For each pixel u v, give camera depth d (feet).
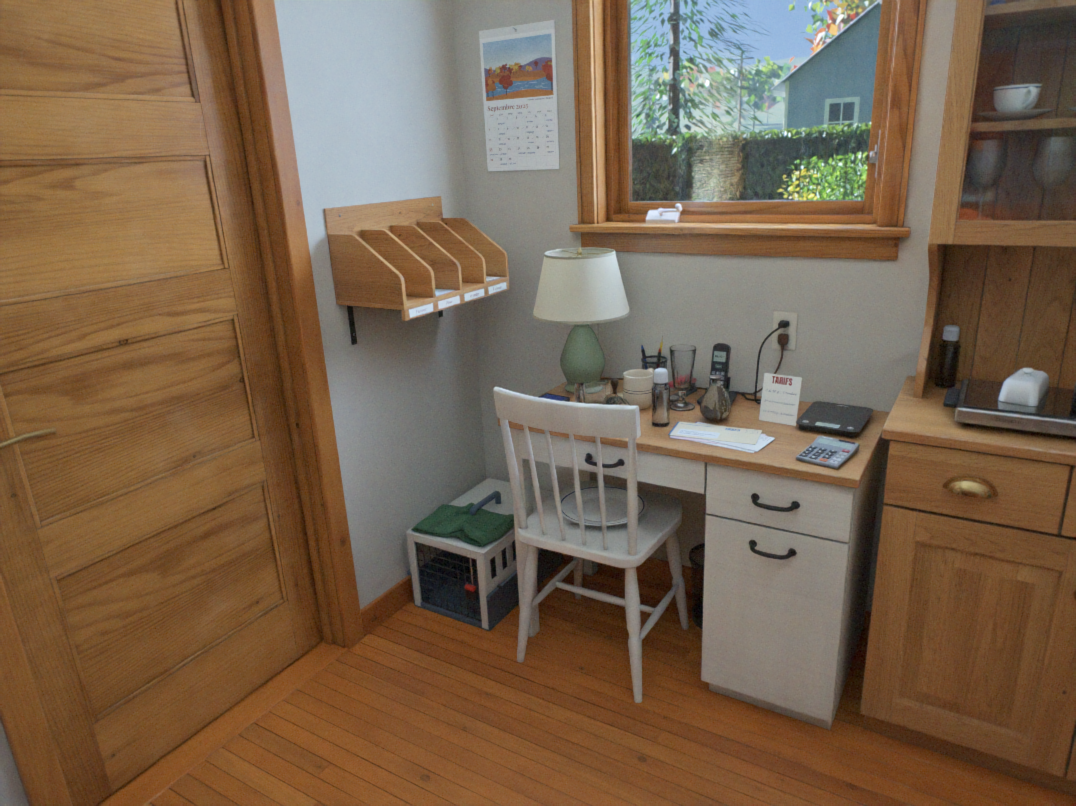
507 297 8.636
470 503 8.383
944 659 5.698
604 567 9.005
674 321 7.649
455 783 6.037
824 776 5.941
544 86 7.619
